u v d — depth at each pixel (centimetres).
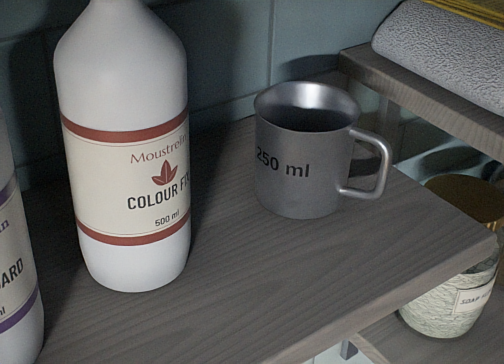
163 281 44.5
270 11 59.2
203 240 48.9
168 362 39.9
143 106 36.5
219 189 53.9
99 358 40.0
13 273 34.8
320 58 65.7
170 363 39.9
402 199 53.7
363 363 103.6
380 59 64.9
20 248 35.0
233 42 58.5
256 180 52.2
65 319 42.4
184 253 44.9
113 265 42.6
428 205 53.2
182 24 54.5
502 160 54.7
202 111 60.2
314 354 43.1
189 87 58.0
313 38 63.9
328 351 95.2
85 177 39.4
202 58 57.3
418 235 50.2
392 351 77.7
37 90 49.9
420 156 84.8
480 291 74.4
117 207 39.9
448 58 58.0
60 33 48.8
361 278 46.3
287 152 47.9
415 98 60.2
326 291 45.2
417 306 77.2
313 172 48.6
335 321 43.1
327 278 46.2
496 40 56.7
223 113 61.8
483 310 83.4
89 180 39.3
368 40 68.5
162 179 39.8
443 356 77.3
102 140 37.3
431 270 47.3
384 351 77.6
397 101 62.1
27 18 46.8
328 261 47.6
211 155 57.8
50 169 53.8
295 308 43.8
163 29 37.2
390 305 45.9
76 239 48.5
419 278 46.7
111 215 40.3
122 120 36.6
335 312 43.7
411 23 61.8
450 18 60.4
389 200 53.6
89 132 37.3
